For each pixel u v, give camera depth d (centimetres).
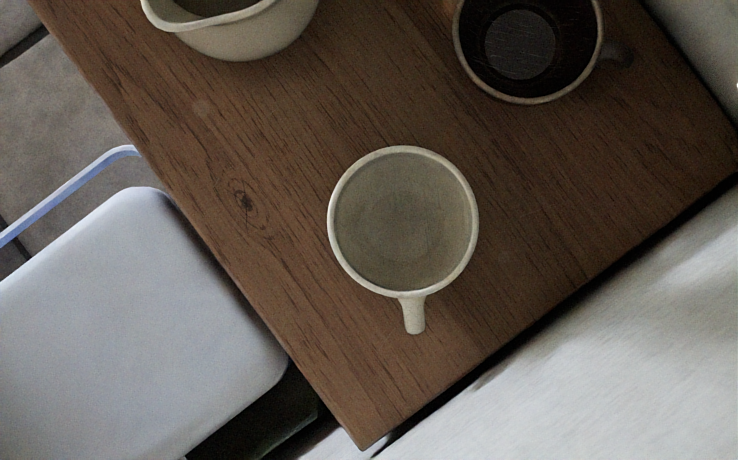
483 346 83.4
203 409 126.1
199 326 126.4
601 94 84.1
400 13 84.3
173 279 126.6
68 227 161.1
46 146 161.5
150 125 84.1
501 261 83.7
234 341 126.3
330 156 84.0
